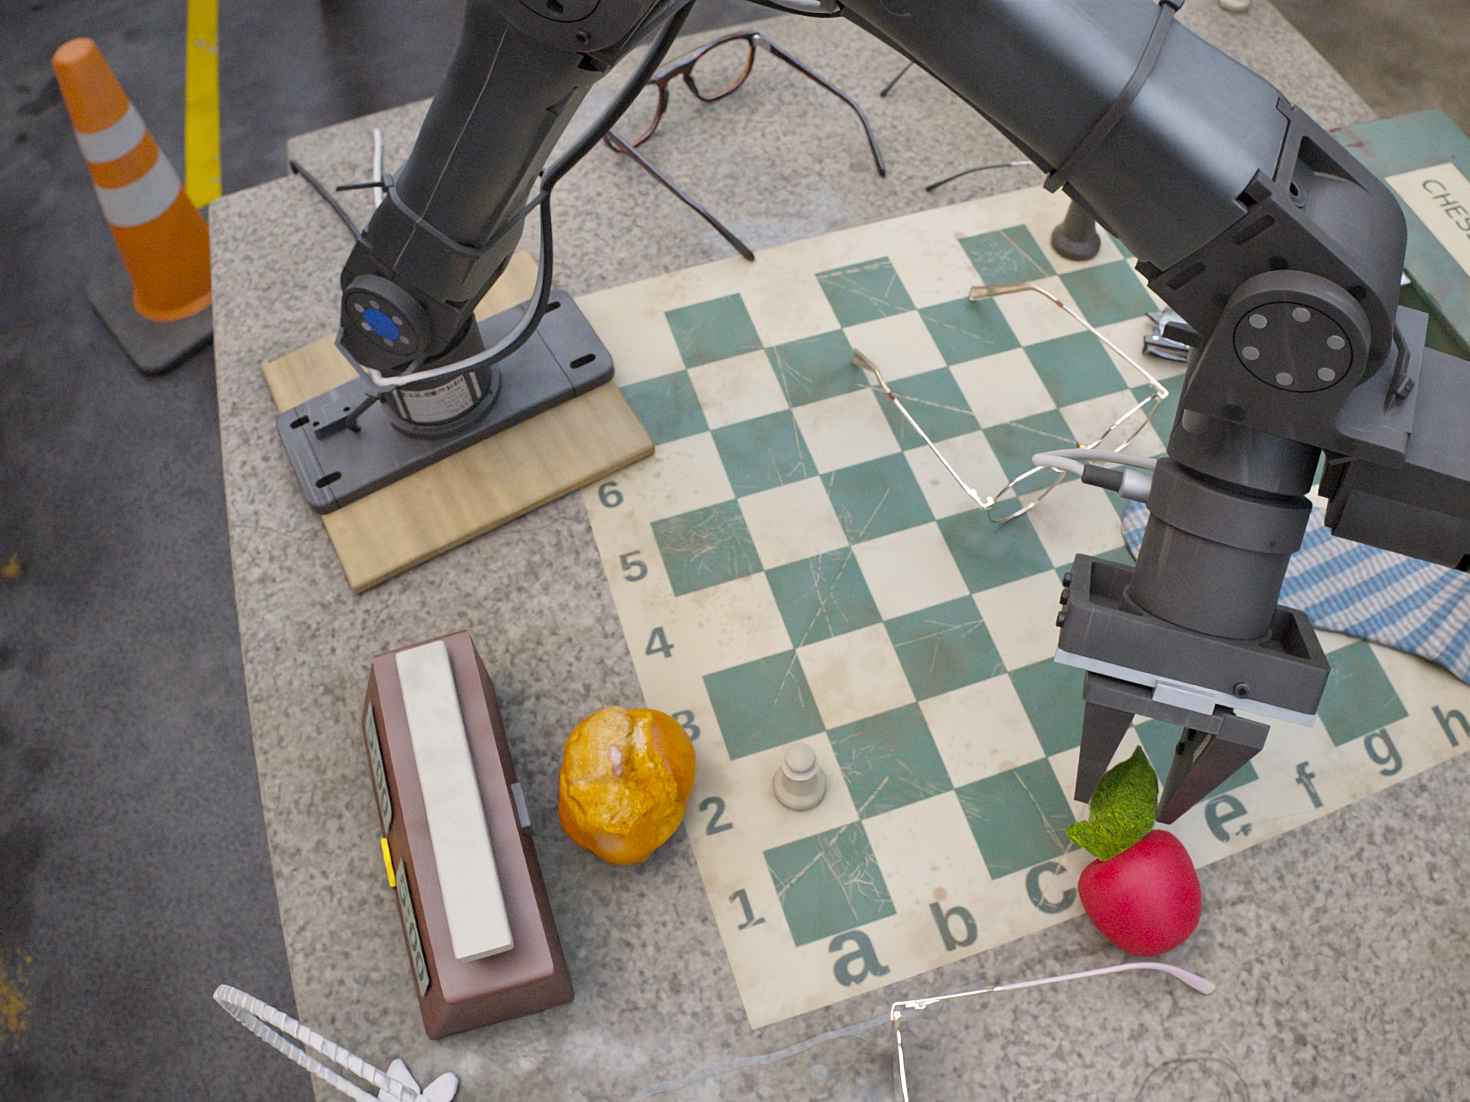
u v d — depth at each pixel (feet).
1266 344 1.183
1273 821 1.863
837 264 2.499
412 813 1.731
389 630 2.093
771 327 2.415
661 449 2.270
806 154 2.681
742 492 2.216
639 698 2.015
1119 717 1.494
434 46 6.783
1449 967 1.719
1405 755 1.907
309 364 2.374
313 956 1.799
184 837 4.359
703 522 2.185
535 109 1.437
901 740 1.962
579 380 2.282
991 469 2.226
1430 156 2.323
